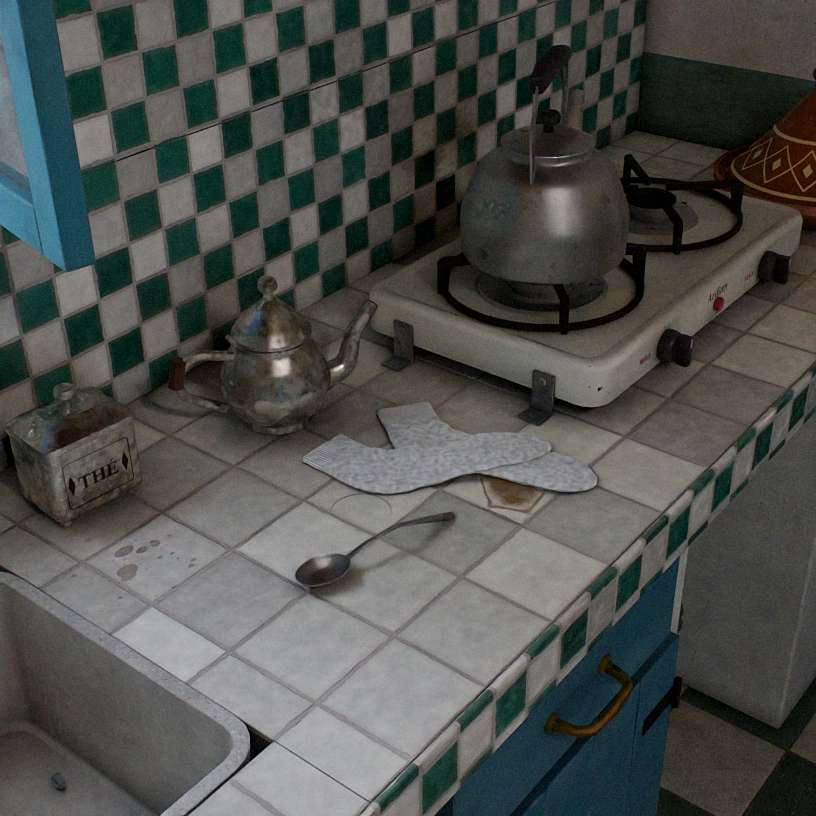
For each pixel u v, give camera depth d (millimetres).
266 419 1303
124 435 1202
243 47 1363
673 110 2127
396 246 1714
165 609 1091
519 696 1041
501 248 1367
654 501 1219
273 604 1094
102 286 1311
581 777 1283
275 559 1149
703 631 2093
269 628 1067
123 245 1316
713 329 1529
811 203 1733
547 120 1361
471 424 1348
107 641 1053
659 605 1308
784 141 1773
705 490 1258
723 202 1700
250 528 1191
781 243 1614
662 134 2160
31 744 1179
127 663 1031
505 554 1150
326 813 894
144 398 1407
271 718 976
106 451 1193
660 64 2106
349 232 1619
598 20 1956
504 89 1804
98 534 1187
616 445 1307
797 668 2045
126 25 1228
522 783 1154
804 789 1975
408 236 1729
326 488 1247
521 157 1358
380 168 1629
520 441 1290
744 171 1810
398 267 1701
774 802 1954
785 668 2013
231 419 1365
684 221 1637
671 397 1390
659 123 2154
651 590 1272
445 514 1192
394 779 922
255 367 1282
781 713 2063
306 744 952
